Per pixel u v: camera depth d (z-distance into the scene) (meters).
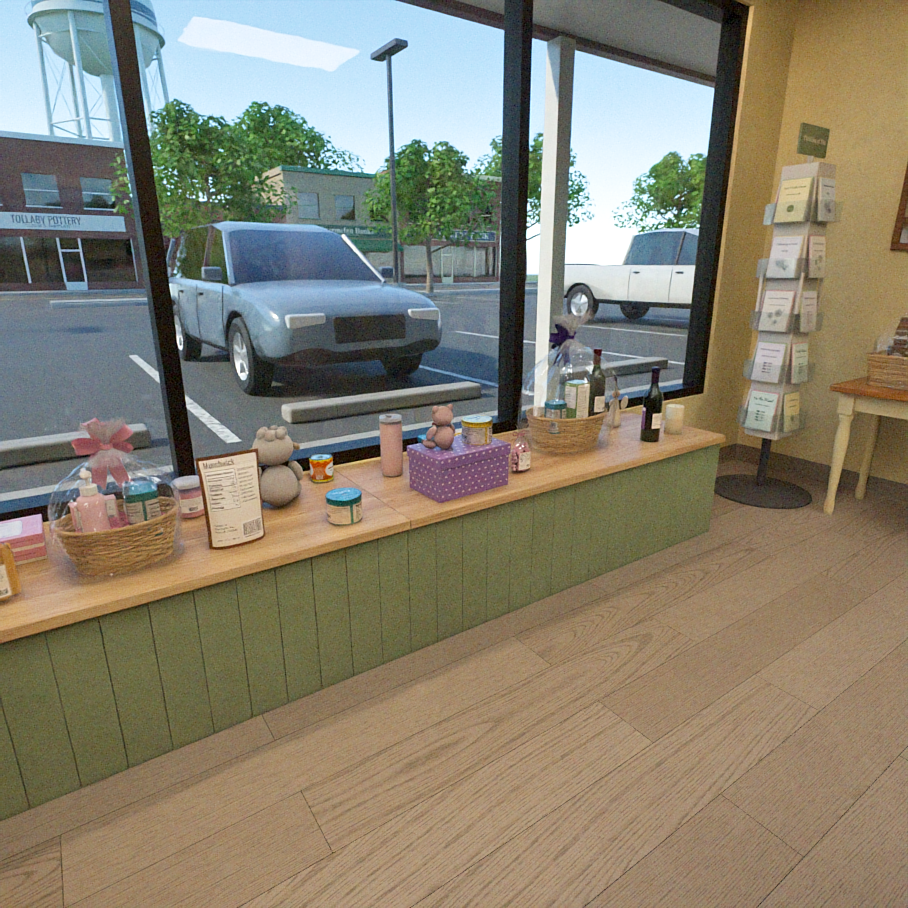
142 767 1.391
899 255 2.769
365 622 1.674
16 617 1.196
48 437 3.717
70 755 1.304
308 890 1.114
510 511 1.896
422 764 1.396
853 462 3.081
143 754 1.398
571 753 1.426
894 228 2.749
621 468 2.135
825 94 2.907
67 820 1.258
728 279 3.154
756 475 3.294
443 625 1.849
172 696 1.404
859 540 2.532
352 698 1.612
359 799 1.305
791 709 1.564
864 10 2.722
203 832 1.230
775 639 1.860
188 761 1.408
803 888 1.113
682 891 1.109
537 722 1.524
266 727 1.511
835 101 2.877
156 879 1.135
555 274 4.647
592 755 1.420
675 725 1.511
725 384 3.377
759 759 1.406
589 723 1.520
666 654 1.790
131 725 1.365
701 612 2.008
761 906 1.082
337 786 1.338
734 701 1.594
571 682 1.671
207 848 1.196
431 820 1.254
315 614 1.578
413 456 1.838
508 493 1.847
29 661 1.214
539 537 2.004
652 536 2.385
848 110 2.839
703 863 1.161
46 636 1.221
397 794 1.317
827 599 2.083
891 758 1.407
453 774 1.368
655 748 1.439
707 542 2.520
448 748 1.442
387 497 1.818
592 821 1.250
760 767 1.383
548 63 4.289
